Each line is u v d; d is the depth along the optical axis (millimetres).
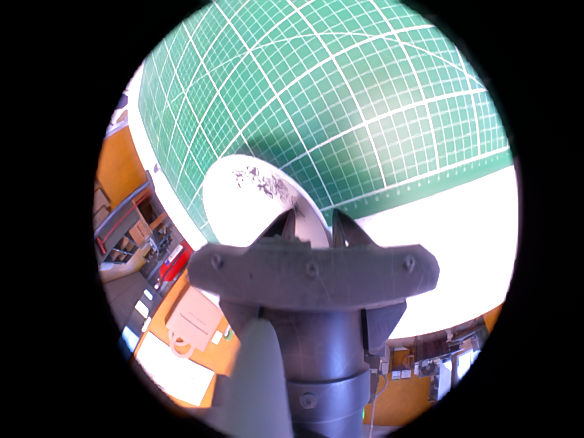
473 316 162
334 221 109
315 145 103
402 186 97
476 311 147
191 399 331
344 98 77
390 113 72
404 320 231
